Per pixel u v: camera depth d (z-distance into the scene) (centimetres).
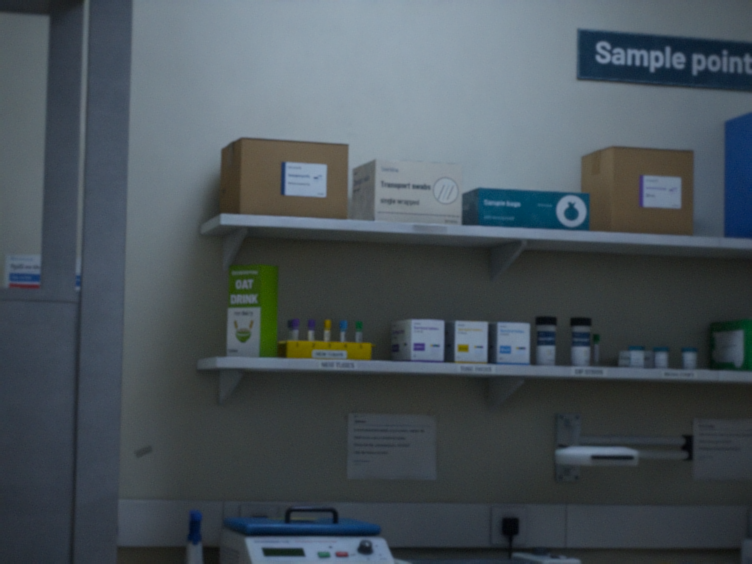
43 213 305.9
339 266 432.1
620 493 446.2
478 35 444.2
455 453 436.4
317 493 427.4
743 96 460.9
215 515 416.1
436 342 414.5
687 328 453.2
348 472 428.9
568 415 442.8
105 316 246.3
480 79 443.7
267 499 424.4
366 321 432.9
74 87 308.5
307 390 428.3
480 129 442.9
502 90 444.9
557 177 447.1
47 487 245.0
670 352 451.7
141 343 419.3
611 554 444.6
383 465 431.3
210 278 424.2
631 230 425.9
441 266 438.3
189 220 423.8
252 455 424.1
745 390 456.1
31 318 245.8
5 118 414.7
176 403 420.5
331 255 431.7
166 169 423.2
